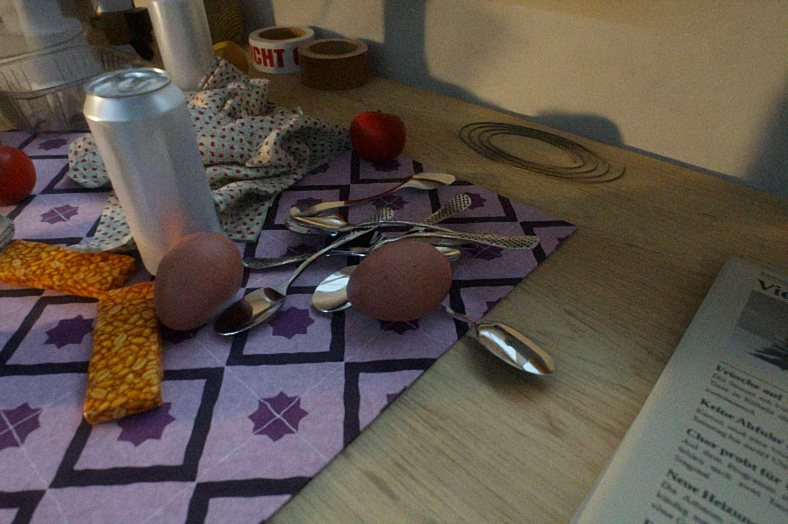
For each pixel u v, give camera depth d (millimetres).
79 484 286
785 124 513
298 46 824
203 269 355
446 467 296
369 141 544
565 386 340
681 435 292
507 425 317
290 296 407
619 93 608
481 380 344
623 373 348
